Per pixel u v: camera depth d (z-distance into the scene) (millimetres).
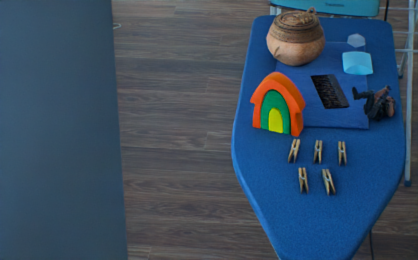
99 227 1107
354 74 2080
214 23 4396
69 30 926
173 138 3510
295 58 2067
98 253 1110
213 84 3875
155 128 3574
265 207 1653
